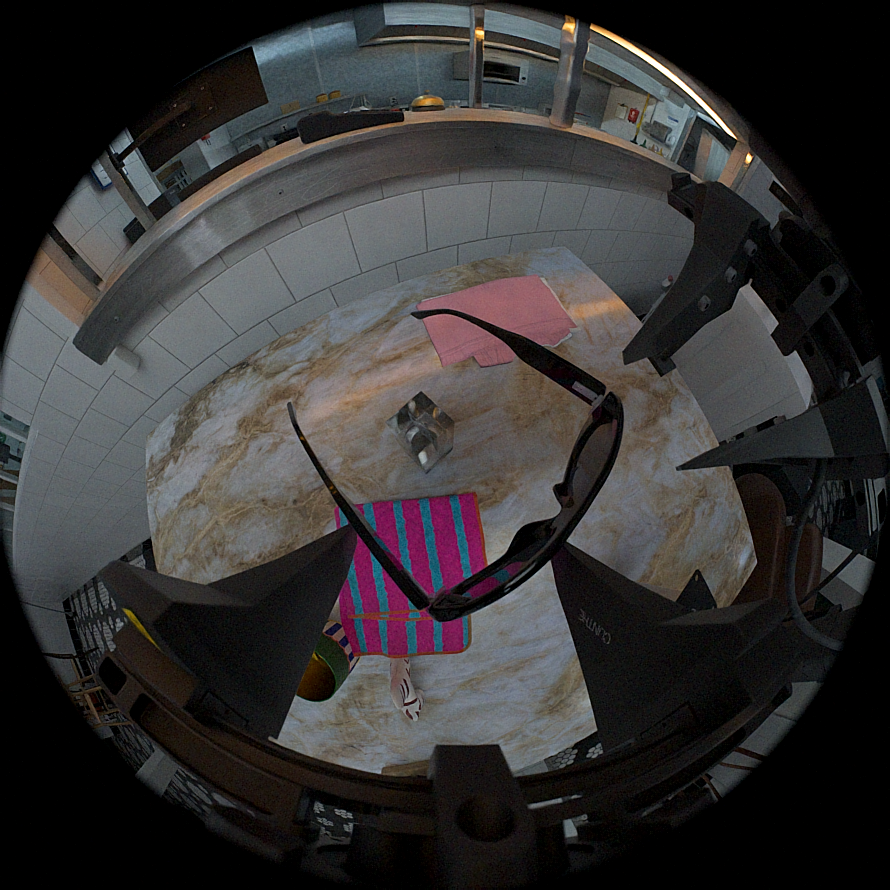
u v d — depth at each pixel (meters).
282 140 1.112
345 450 0.363
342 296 0.511
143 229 0.273
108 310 0.170
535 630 0.285
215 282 0.313
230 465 0.361
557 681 0.257
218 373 0.493
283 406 0.387
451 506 0.324
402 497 0.342
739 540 0.289
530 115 0.334
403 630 0.281
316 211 0.307
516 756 0.214
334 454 0.361
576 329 0.413
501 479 0.345
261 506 0.341
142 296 0.212
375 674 0.270
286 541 0.326
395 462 0.356
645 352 0.077
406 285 0.457
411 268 0.521
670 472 0.338
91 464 0.345
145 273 0.187
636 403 0.374
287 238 0.326
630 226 0.549
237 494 0.346
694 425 0.360
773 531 0.379
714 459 0.053
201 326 0.367
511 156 0.295
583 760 0.632
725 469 0.332
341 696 0.257
